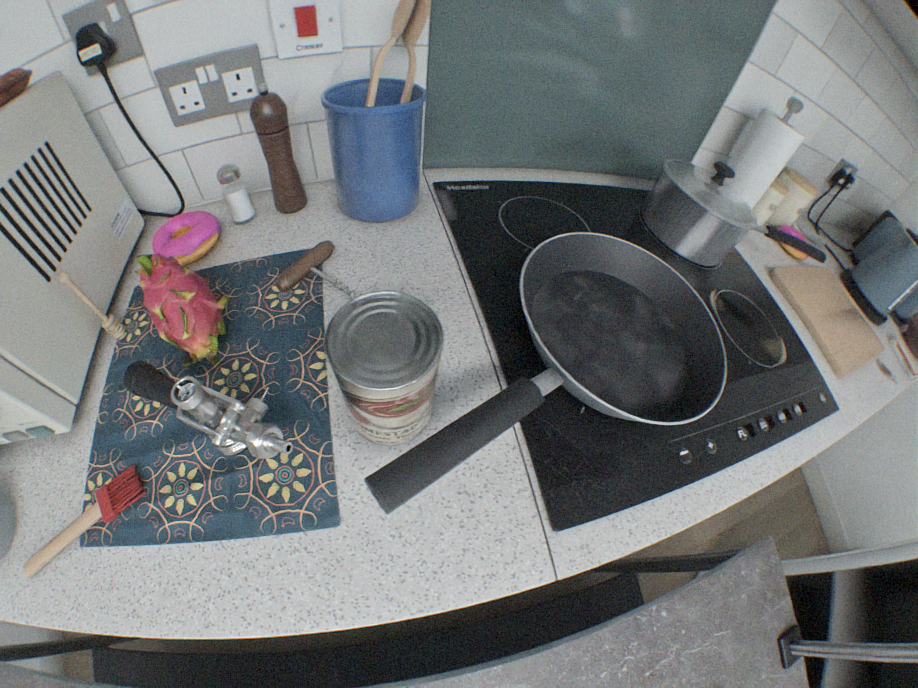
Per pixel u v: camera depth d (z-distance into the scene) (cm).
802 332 42.3
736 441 31.5
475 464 30.1
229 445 26.5
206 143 39.4
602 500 28.4
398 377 21.2
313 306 37.4
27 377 21.8
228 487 27.7
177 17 23.6
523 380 27.0
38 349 23.3
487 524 27.7
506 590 25.2
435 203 48.2
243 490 27.7
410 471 21.0
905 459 70.5
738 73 36.3
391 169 38.0
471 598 24.9
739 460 30.4
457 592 25.1
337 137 34.7
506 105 44.1
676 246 45.3
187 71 29.4
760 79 36.2
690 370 34.4
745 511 114.9
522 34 34.3
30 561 21.1
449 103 42.9
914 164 43.9
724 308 41.6
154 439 29.2
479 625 78.7
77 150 26.4
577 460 30.1
